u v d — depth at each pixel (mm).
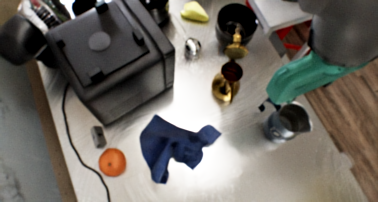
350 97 1657
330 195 671
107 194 646
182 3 868
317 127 735
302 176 686
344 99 1651
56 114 719
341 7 274
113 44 561
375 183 1471
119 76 543
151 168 675
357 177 1480
